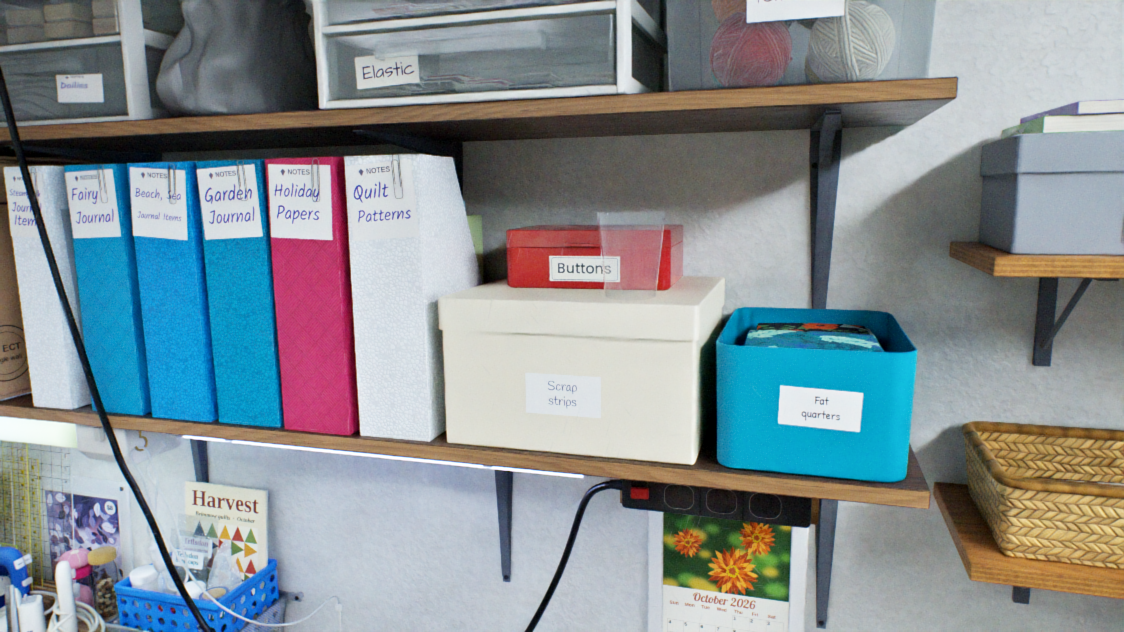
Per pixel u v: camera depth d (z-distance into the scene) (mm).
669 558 1101
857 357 723
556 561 1173
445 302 843
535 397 832
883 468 734
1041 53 882
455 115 800
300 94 993
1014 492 762
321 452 1272
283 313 909
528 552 1185
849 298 986
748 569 1068
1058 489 745
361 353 888
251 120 875
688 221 1032
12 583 1332
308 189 870
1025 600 970
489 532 1200
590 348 805
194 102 908
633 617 1149
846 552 1039
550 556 1175
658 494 849
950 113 919
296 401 924
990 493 814
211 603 1175
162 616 1214
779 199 993
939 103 695
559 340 814
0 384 1081
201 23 922
